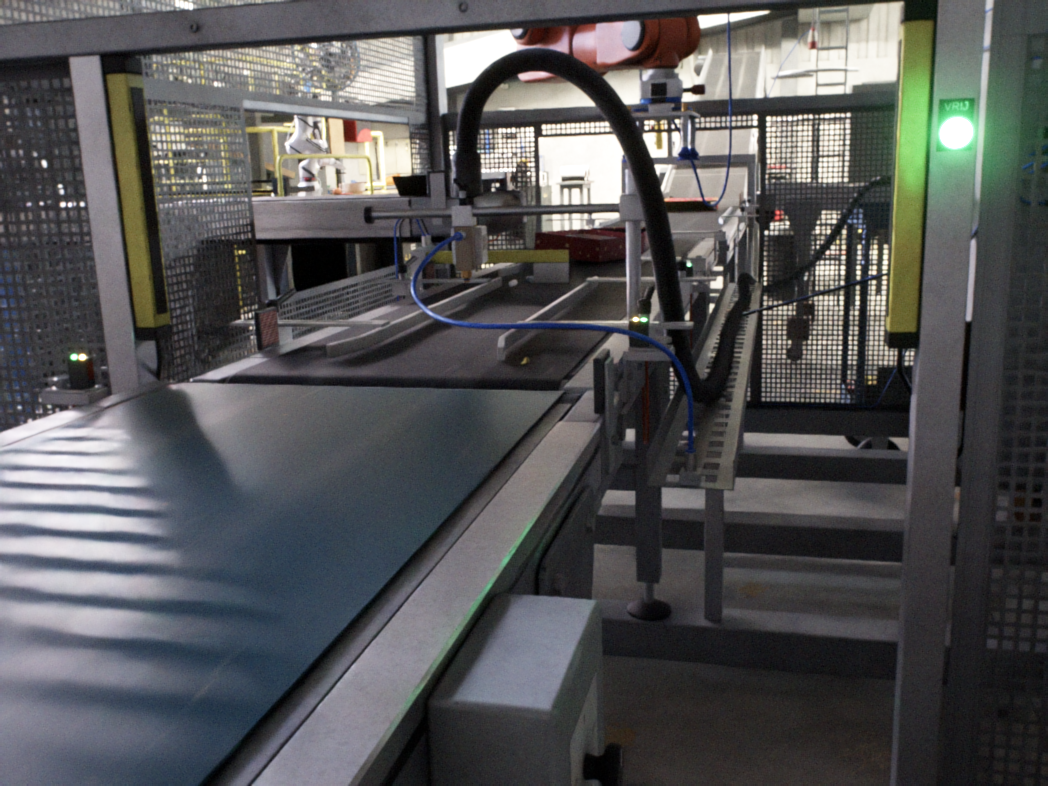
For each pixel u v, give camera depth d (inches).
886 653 62.19
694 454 44.76
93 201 44.54
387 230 83.46
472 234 54.06
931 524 38.57
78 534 25.38
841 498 128.93
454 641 19.38
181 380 72.63
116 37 42.49
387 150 610.99
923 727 40.46
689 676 85.70
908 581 39.29
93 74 43.14
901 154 36.05
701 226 142.63
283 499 27.56
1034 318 85.96
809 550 82.04
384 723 16.41
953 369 37.10
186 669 18.20
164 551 24.02
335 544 24.08
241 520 26.00
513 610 21.06
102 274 45.26
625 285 74.96
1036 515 117.53
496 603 21.42
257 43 41.15
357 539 24.36
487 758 17.59
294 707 17.03
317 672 18.20
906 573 39.31
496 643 19.62
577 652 19.20
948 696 40.18
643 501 64.75
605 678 85.86
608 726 78.51
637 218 52.50
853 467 100.32
